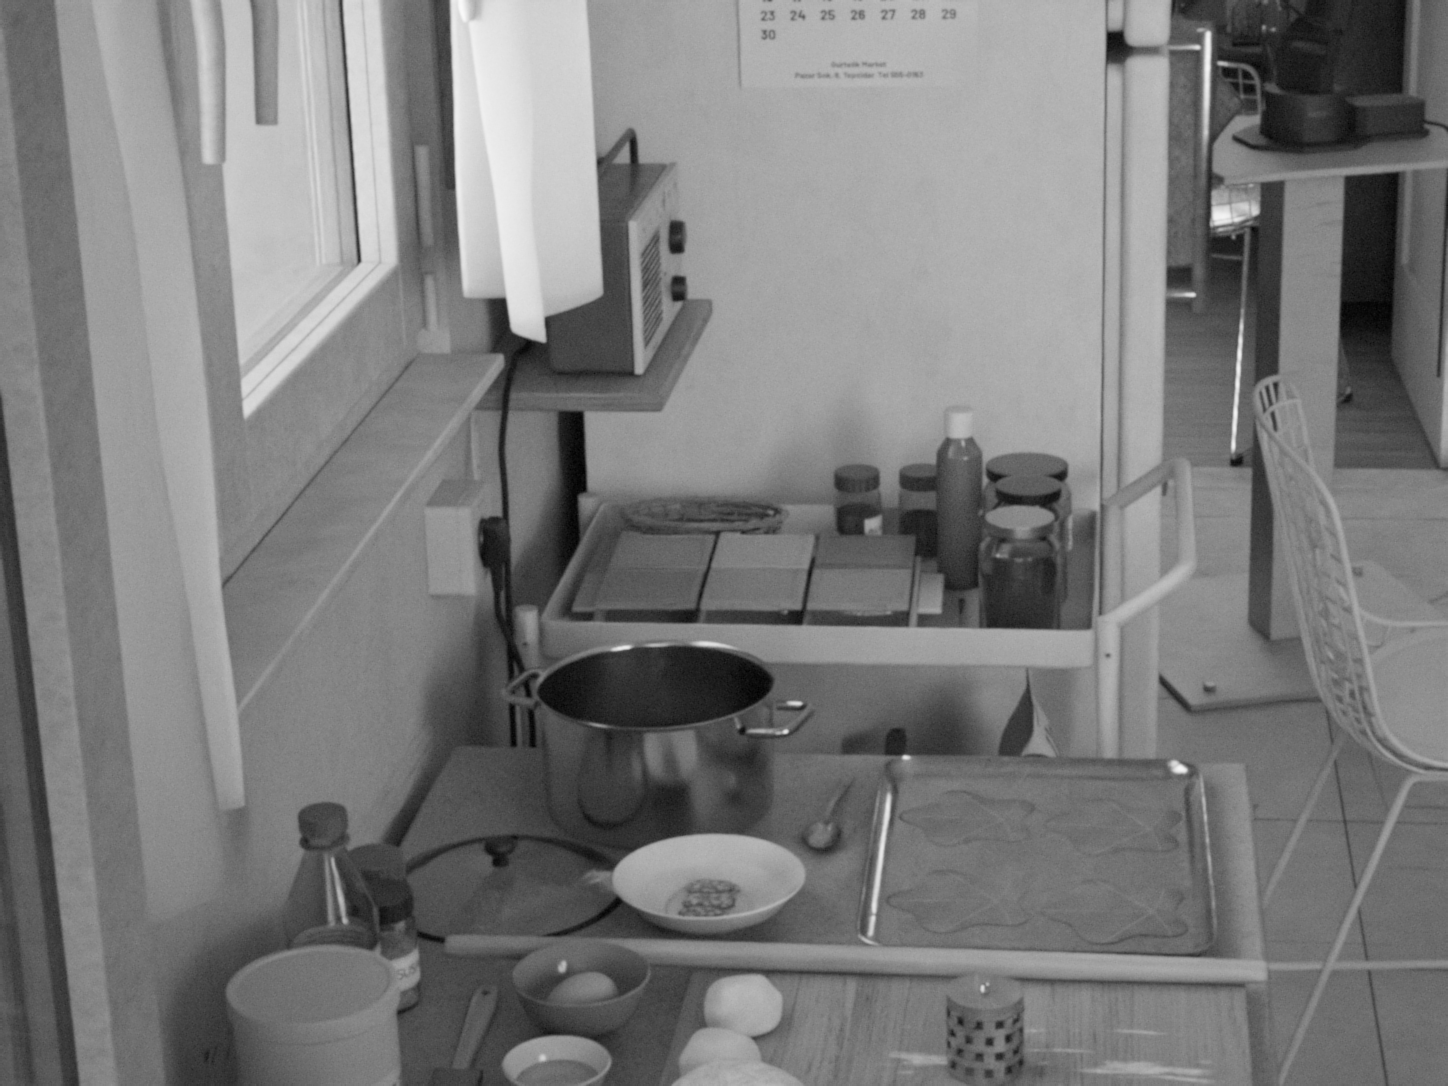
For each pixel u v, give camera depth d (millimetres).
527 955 2185
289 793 2192
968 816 2448
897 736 3129
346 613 2347
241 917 2075
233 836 2053
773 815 2472
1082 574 2921
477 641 2830
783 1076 1900
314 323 2351
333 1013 1851
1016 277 3037
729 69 3006
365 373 2432
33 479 1133
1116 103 2978
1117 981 2137
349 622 2357
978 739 3210
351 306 2401
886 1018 2095
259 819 2115
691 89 3018
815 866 2376
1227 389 6273
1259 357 4770
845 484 2950
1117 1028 2071
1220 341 6635
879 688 3205
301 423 2244
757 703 2415
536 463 3105
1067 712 3186
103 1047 1211
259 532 2211
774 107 3013
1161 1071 2012
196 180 1980
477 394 2582
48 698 1163
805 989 2140
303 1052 1845
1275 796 4293
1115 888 2312
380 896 2142
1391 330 6679
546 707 2423
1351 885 4009
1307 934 3876
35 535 1140
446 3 2615
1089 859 2364
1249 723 4553
